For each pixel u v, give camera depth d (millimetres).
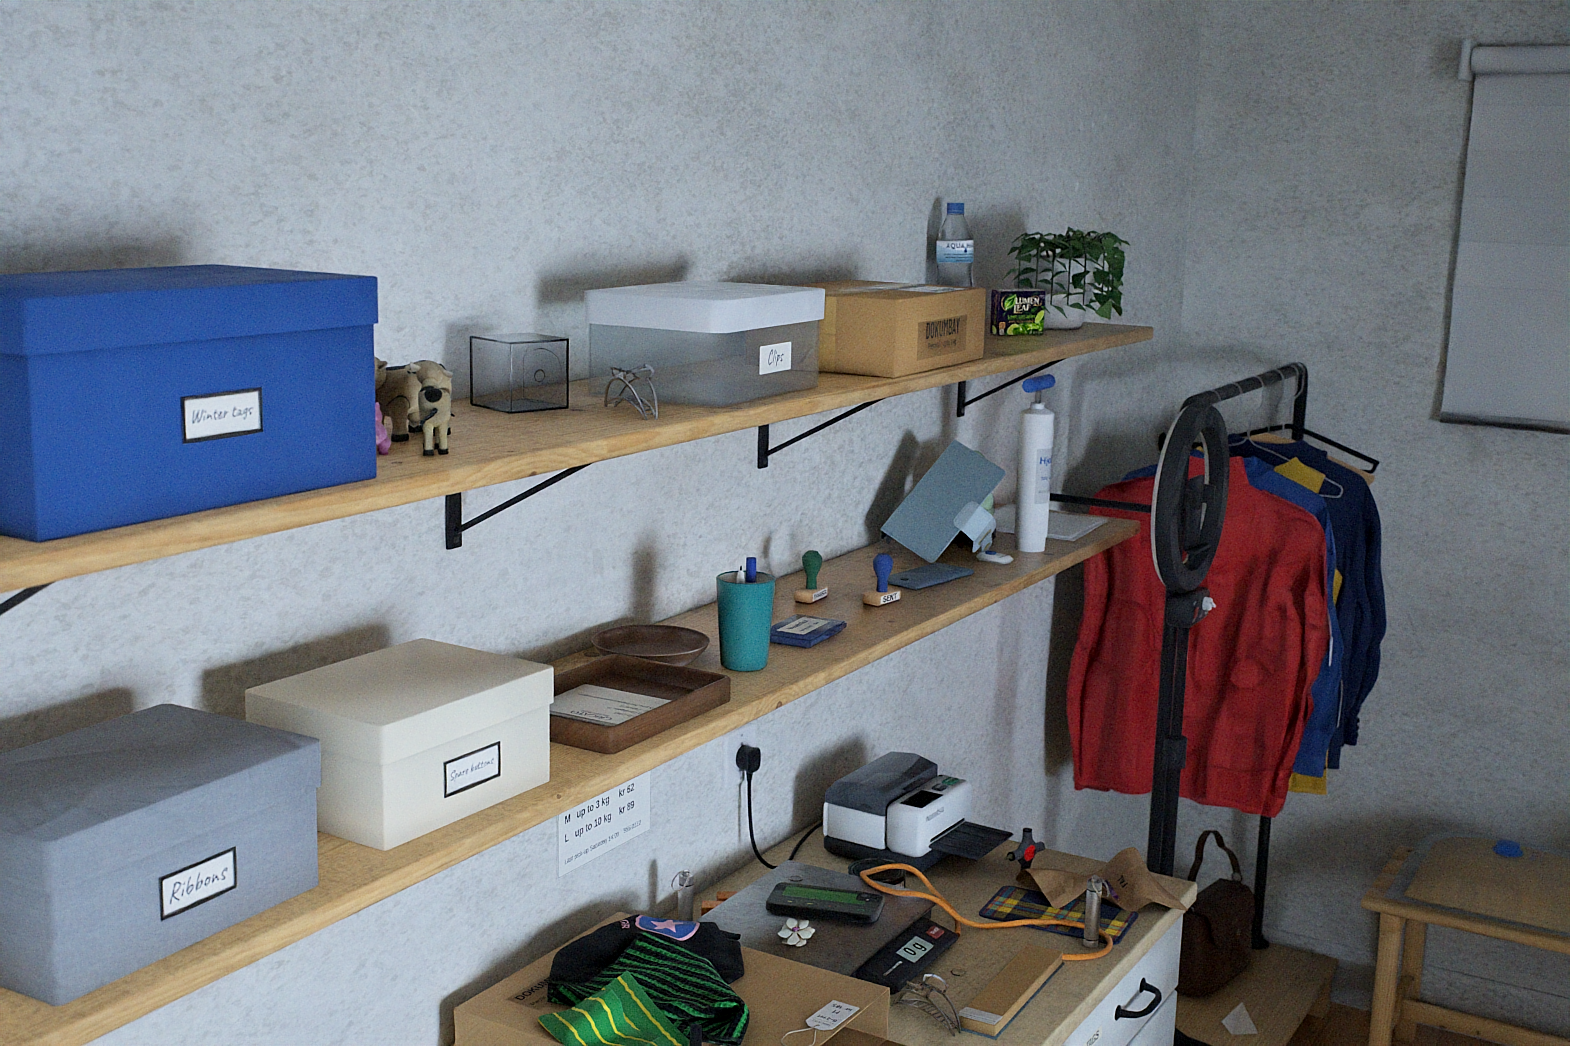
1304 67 3975
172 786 1398
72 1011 1306
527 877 2251
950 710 3325
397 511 1962
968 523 2818
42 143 1524
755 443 2601
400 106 1889
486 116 2009
